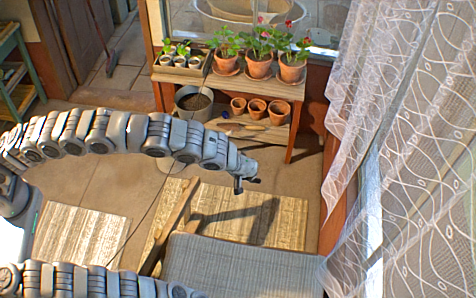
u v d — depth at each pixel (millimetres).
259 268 1315
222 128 2198
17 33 2013
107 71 2707
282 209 2095
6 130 2407
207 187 2170
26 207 1064
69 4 2252
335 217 1624
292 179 2234
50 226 1937
